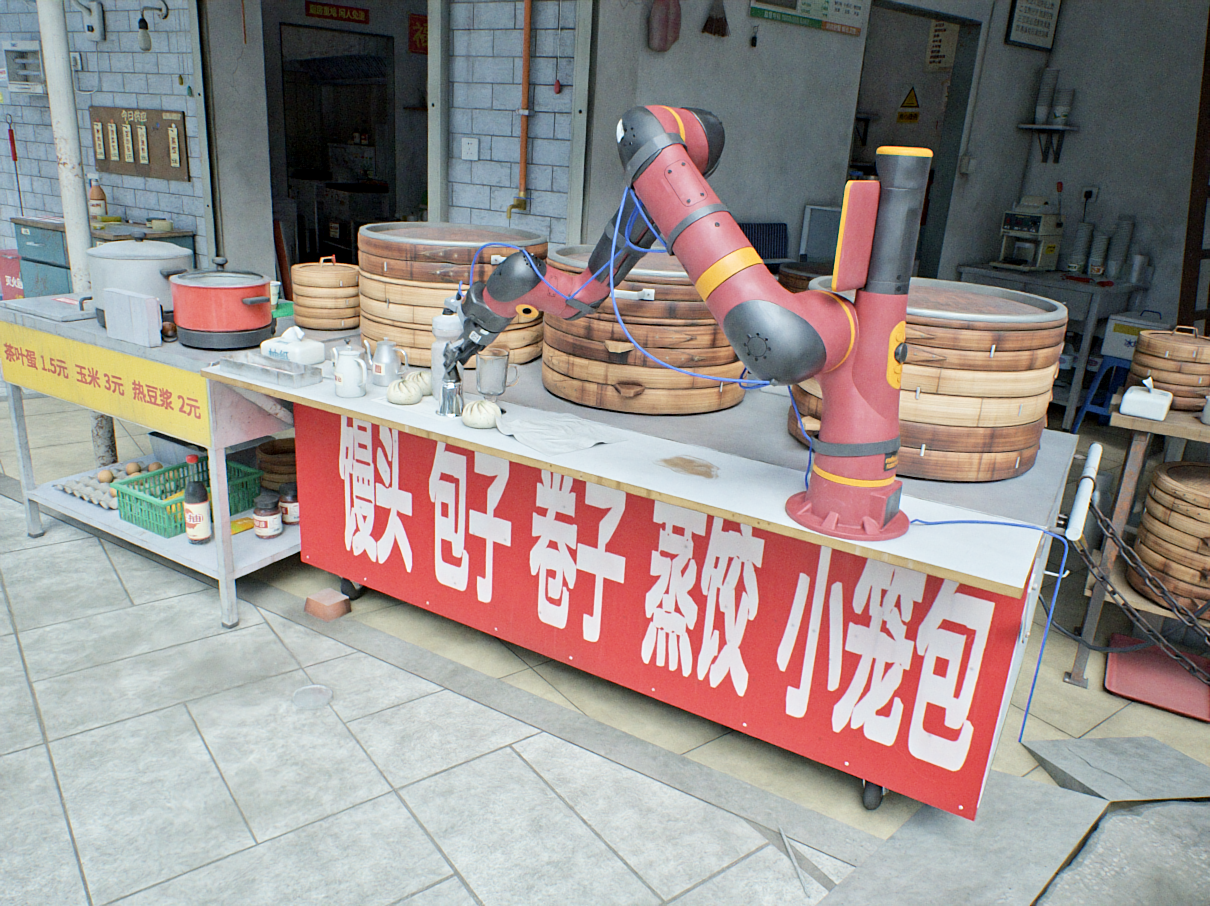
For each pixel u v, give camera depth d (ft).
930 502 5.478
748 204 13.668
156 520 9.177
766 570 6.200
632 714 7.498
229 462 9.803
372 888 5.624
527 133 11.625
